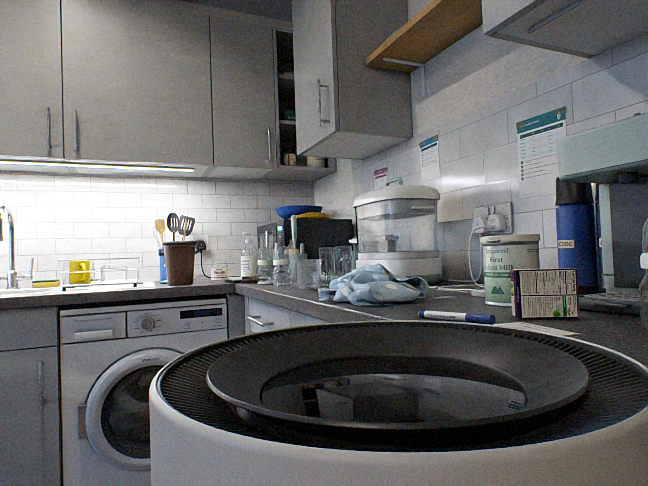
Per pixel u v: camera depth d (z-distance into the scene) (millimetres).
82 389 1580
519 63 1209
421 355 298
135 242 2187
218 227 2356
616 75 959
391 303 883
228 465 135
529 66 1179
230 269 2373
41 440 1517
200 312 1753
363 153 1903
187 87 2004
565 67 1082
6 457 1475
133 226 2186
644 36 905
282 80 2240
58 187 2061
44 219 2033
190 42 2018
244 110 2109
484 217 1307
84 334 1563
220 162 2052
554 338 272
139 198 2202
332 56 1544
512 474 118
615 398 179
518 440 154
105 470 1600
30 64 1758
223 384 207
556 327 565
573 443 124
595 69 1002
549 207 1121
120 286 1904
